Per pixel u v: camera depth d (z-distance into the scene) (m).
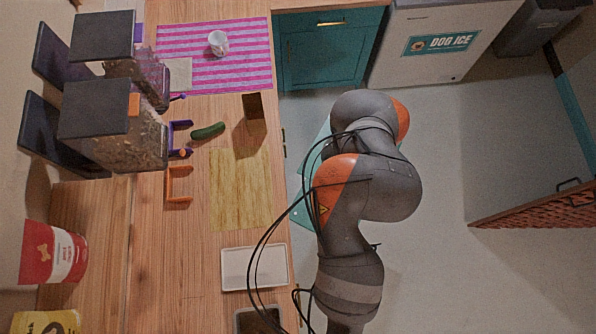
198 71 1.550
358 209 0.678
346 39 1.981
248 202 1.350
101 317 0.760
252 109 1.465
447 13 1.825
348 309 0.648
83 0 1.088
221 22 1.639
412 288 2.081
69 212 0.839
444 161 2.347
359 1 1.677
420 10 1.786
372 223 2.214
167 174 1.347
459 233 2.186
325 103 2.507
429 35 1.981
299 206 2.244
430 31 1.950
